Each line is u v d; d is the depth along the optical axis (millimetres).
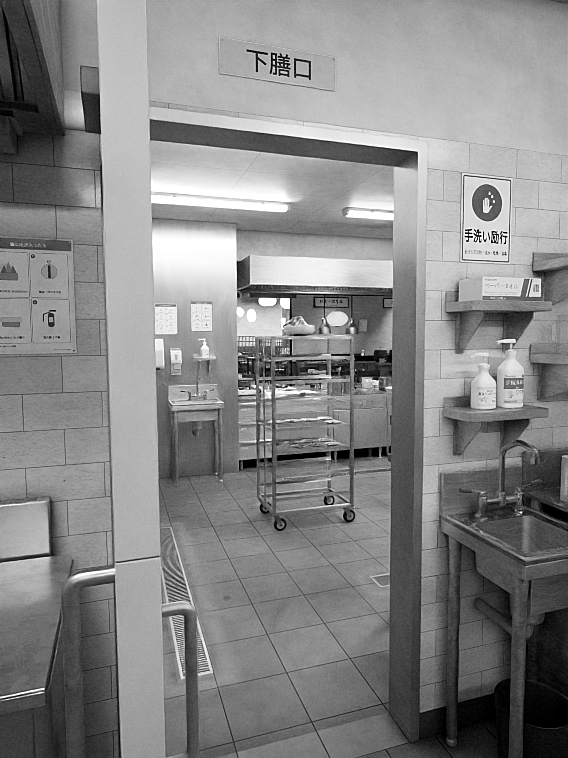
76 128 1360
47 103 1162
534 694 1733
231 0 1462
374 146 1627
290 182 3911
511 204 1802
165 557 3382
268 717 1953
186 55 1434
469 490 1753
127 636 463
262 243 5726
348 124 1597
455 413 1714
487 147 1759
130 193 438
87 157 1373
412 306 1734
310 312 12125
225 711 1985
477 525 1723
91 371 1413
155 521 464
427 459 1771
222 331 5352
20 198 1331
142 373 451
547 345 1892
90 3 1350
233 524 3959
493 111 1757
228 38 1463
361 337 12583
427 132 1684
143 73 434
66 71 1344
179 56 1428
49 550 1364
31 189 1337
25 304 1349
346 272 5524
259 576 3099
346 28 1574
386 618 2631
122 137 433
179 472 5314
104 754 1497
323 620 2616
